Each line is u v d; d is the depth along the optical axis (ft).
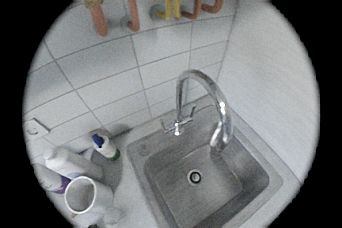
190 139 2.053
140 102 1.721
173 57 1.477
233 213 1.386
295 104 1.258
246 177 1.985
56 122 1.275
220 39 1.622
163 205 1.681
